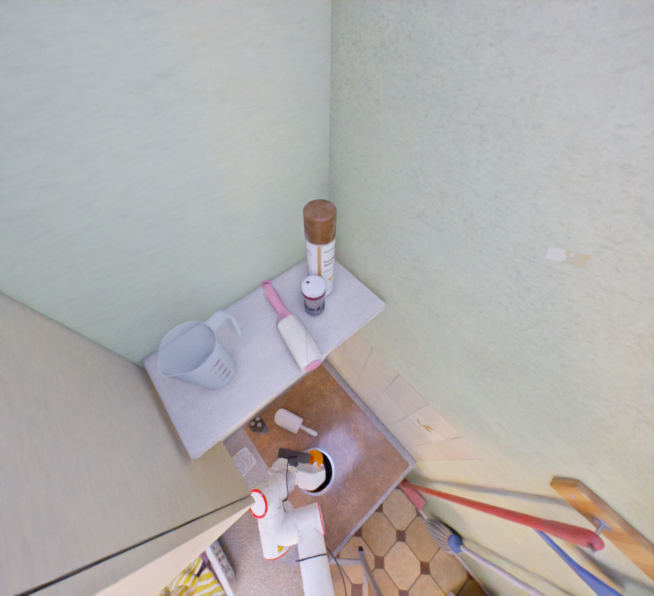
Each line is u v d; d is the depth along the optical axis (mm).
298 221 531
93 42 220
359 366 1010
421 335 562
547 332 336
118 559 211
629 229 225
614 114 196
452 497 873
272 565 958
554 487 475
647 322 251
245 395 465
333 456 1135
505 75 231
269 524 740
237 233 451
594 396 335
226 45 276
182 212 365
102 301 376
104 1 210
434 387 646
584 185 231
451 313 452
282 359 500
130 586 250
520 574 926
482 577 1421
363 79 336
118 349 452
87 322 382
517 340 378
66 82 224
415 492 1423
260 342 518
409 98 305
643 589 470
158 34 240
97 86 237
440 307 465
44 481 197
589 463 403
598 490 420
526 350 376
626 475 364
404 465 1116
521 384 420
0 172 234
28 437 208
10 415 207
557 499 516
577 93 205
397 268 497
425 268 440
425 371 636
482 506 705
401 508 1759
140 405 407
